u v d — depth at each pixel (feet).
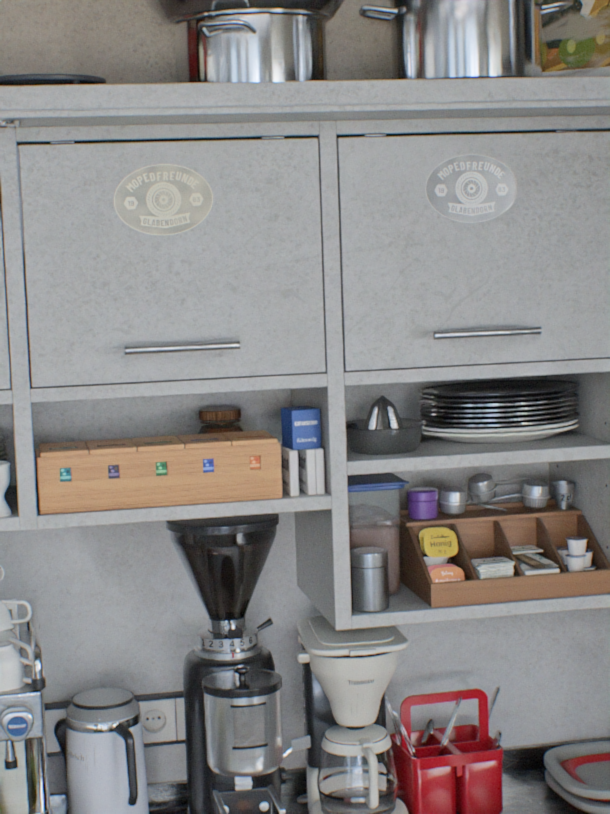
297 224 7.095
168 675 8.208
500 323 7.333
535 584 7.540
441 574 7.608
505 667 8.575
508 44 6.737
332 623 7.405
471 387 8.109
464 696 8.071
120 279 6.965
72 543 8.035
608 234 7.391
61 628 8.071
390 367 7.251
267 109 6.502
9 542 7.971
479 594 7.489
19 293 6.883
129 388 7.022
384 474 7.859
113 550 8.081
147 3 7.052
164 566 8.142
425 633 8.463
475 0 6.682
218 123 6.975
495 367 7.349
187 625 8.200
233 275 7.062
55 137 6.842
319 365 7.184
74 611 8.075
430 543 7.721
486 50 6.709
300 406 7.439
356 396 8.221
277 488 7.239
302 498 7.234
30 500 6.989
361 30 8.047
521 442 7.709
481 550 7.937
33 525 7.003
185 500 7.160
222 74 6.821
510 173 7.263
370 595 7.385
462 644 8.512
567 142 7.304
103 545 8.068
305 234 7.107
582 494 7.992
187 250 7.009
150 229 6.965
